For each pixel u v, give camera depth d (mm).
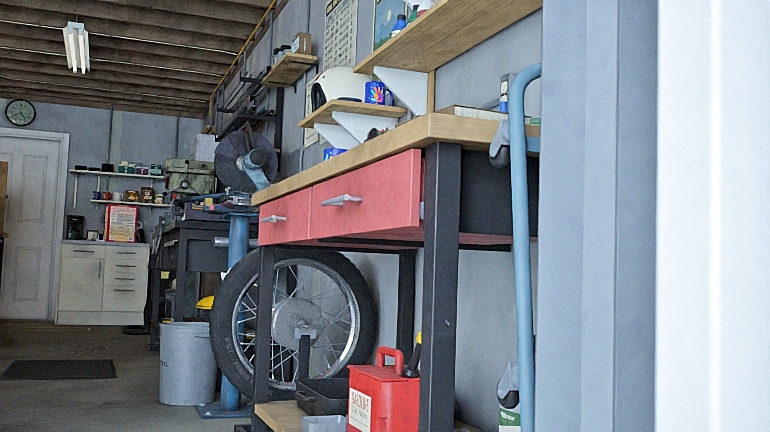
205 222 4148
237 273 2806
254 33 6162
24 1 5549
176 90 8288
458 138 1212
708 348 168
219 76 7658
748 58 175
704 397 168
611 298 322
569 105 345
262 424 2484
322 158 3998
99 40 6491
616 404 280
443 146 1235
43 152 8519
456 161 1242
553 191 339
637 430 282
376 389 1766
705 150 172
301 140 4392
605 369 323
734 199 171
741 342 169
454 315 1224
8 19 5872
